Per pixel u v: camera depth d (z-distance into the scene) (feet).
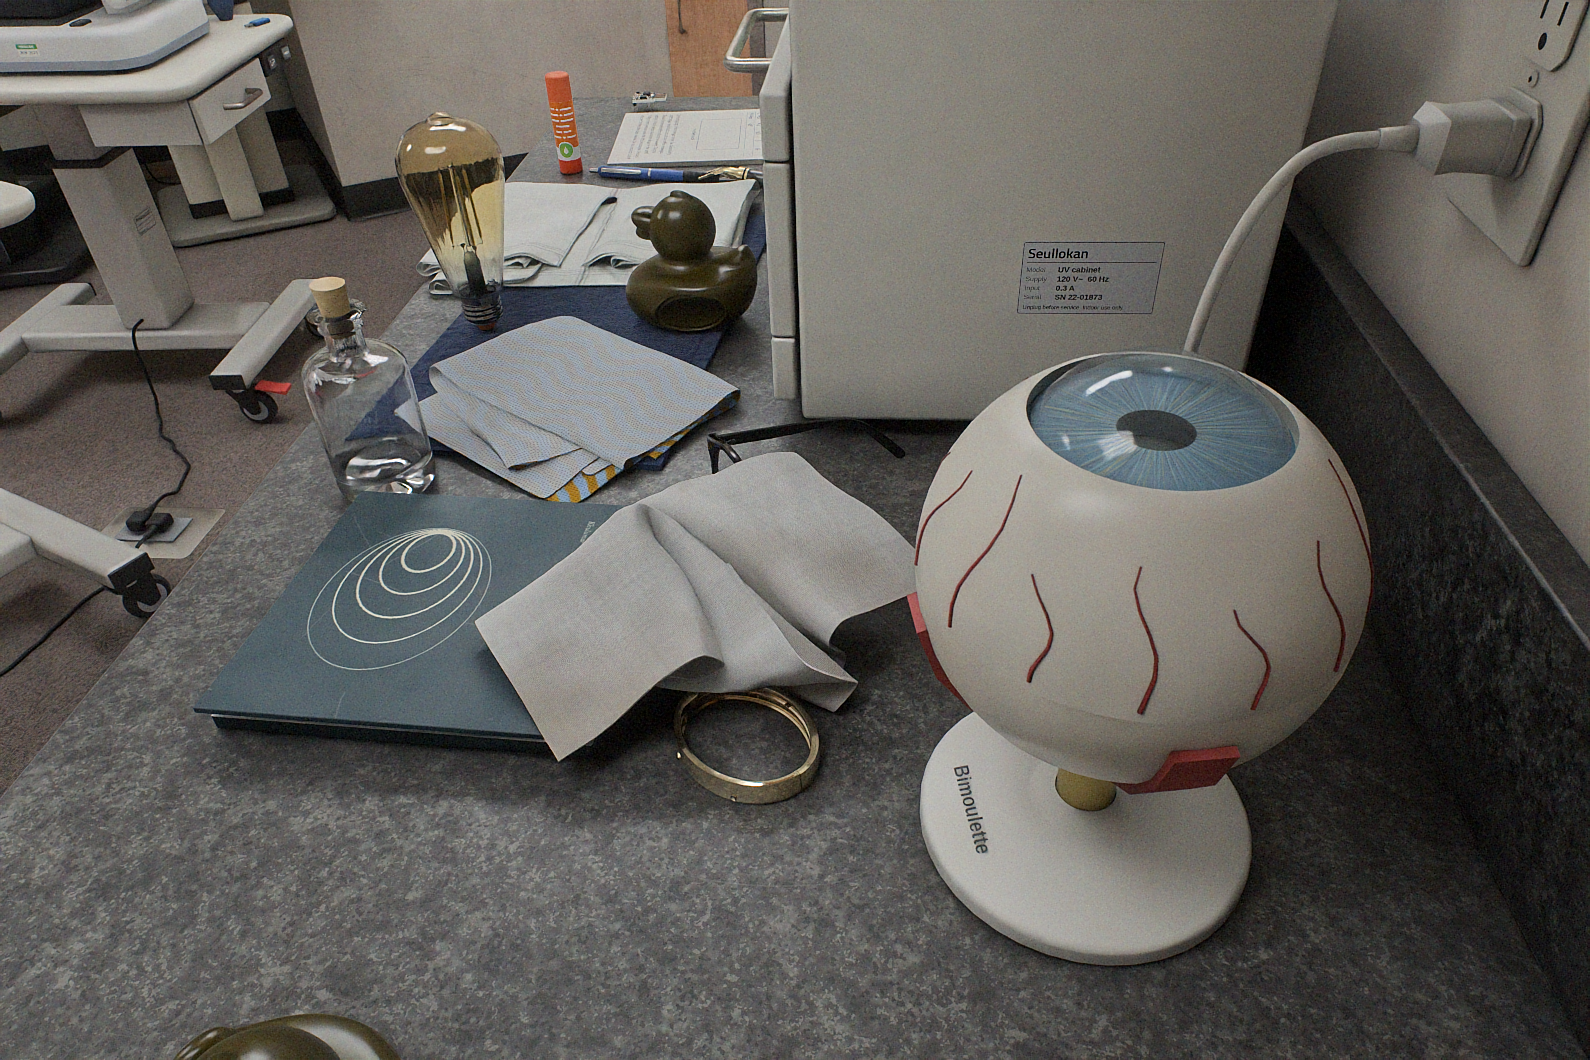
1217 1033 1.152
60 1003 1.220
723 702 1.546
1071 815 1.300
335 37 9.784
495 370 2.235
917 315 1.914
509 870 1.335
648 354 2.241
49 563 6.478
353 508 1.841
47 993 1.230
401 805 1.419
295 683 1.515
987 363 1.960
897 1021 1.170
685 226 2.286
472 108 10.629
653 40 11.051
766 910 1.281
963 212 1.797
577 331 2.336
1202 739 0.960
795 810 1.393
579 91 11.021
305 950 1.260
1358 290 1.779
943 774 1.386
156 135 6.449
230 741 1.517
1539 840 1.201
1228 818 1.321
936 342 1.943
